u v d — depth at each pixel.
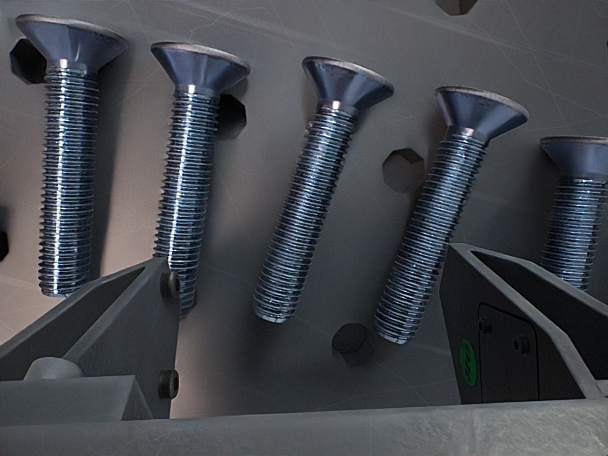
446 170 0.113
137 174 0.123
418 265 0.116
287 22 0.123
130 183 0.123
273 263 0.115
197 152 0.110
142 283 0.080
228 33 0.122
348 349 0.141
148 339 0.081
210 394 0.127
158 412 0.084
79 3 0.120
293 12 0.123
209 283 0.125
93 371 0.060
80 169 0.110
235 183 0.124
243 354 0.127
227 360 0.127
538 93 0.128
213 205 0.124
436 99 0.116
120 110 0.122
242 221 0.125
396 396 0.130
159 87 0.122
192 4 0.122
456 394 0.131
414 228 0.118
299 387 0.128
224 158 0.124
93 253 0.123
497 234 0.129
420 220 0.116
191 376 0.126
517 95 0.128
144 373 0.078
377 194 0.127
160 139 0.123
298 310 0.127
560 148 0.114
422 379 0.130
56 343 0.077
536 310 0.063
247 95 0.124
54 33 0.100
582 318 0.074
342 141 0.112
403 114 0.126
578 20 0.128
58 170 0.109
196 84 0.106
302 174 0.113
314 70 0.107
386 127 0.126
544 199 0.130
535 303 0.081
